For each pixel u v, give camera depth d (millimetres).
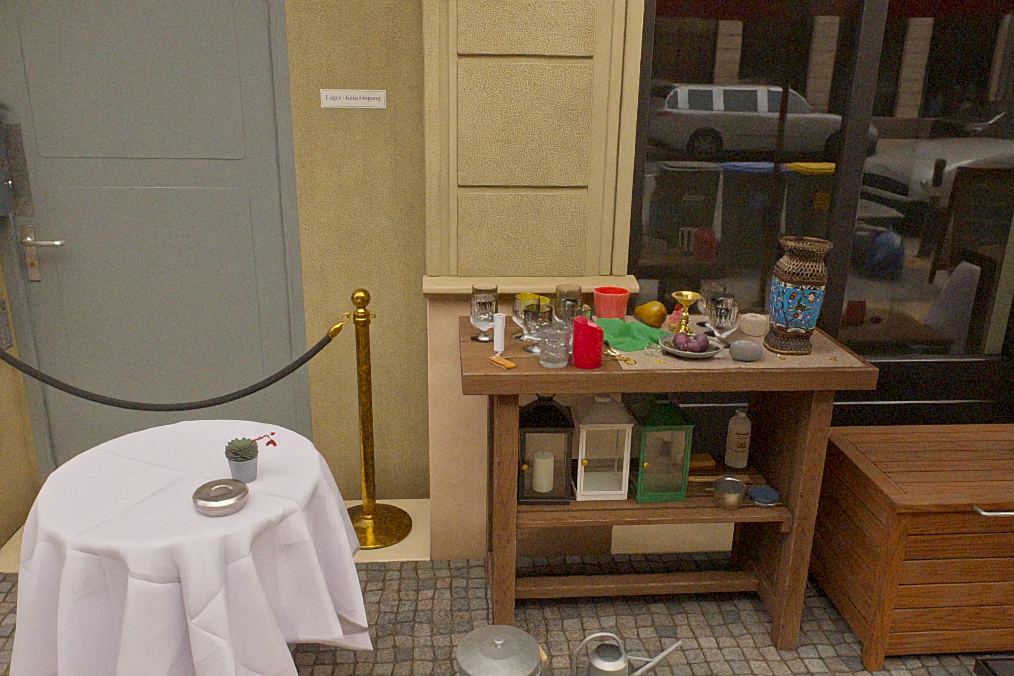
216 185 2886
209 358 3078
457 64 2421
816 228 4511
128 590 1614
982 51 3866
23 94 2744
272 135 2848
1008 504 2230
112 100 2770
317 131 2832
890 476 2360
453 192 2540
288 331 3072
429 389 2703
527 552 2927
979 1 3885
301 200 2900
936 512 2243
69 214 2875
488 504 2667
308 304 3020
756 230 4487
